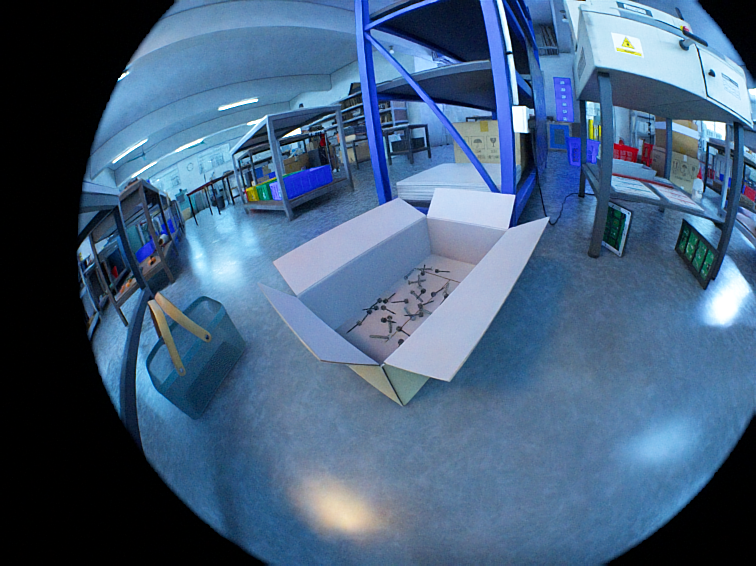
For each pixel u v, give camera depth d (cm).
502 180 73.9
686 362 26.8
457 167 124.3
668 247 70.0
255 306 68.3
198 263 113.5
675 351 31.3
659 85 33.6
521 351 46.9
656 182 77.8
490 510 17.6
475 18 73.6
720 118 23.6
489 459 26.7
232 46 166.2
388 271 71.6
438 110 73.5
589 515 10.3
